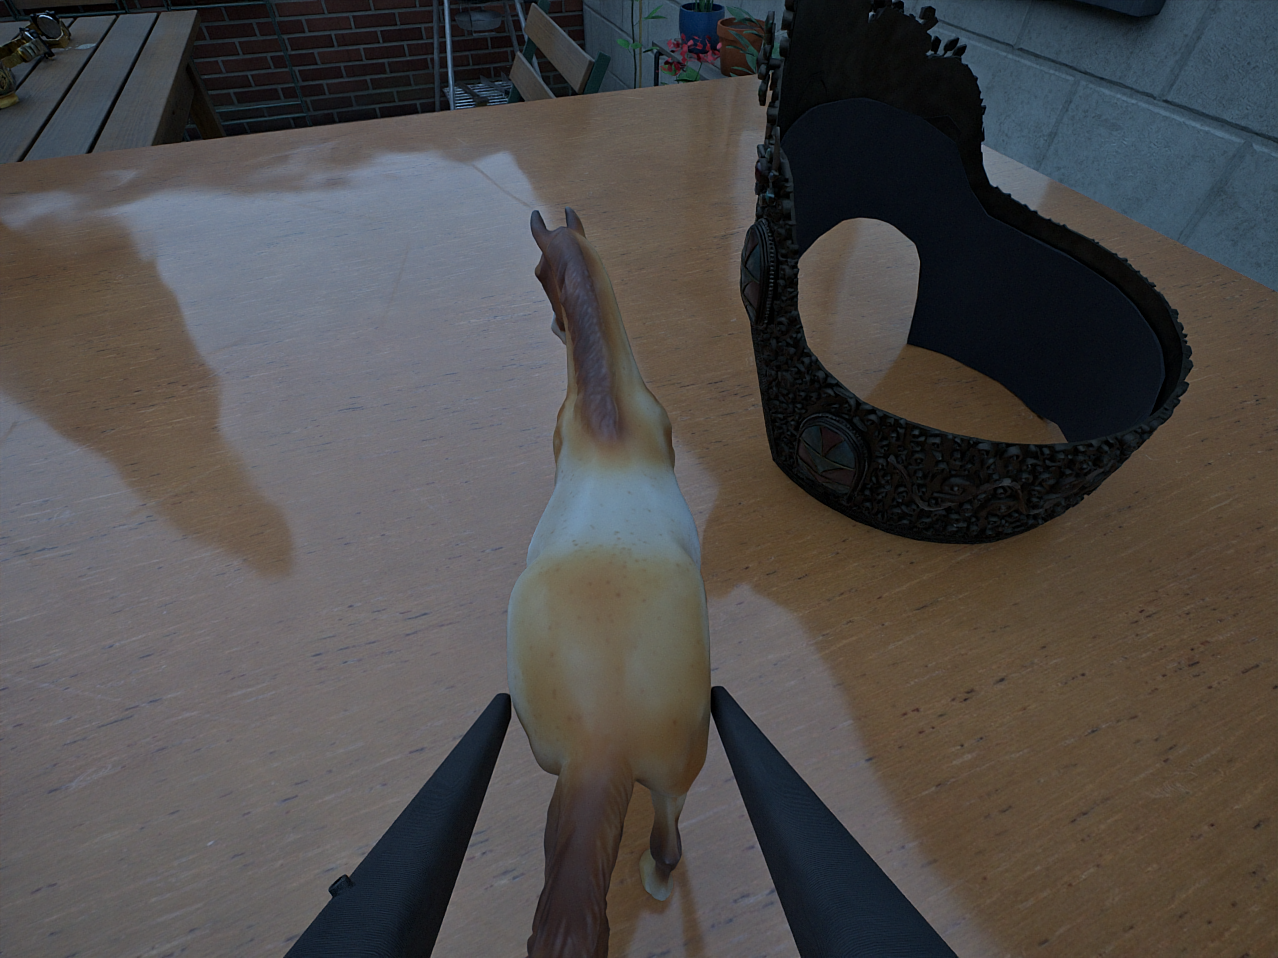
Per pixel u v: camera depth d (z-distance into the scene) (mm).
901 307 450
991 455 242
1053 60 1081
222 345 410
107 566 294
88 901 206
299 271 474
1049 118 1114
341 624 275
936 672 263
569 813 127
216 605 281
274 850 216
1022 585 293
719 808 227
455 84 3121
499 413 369
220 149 630
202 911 204
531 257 492
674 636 140
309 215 536
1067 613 283
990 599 287
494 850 217
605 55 934
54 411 366
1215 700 256
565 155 630
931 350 416
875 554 304
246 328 423
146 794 228
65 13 2461
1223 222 919
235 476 333
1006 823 225
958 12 1222
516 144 648
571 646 137
